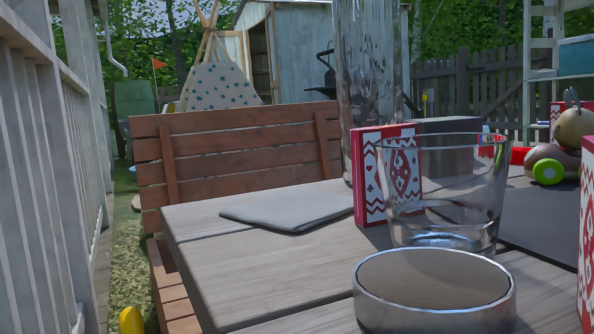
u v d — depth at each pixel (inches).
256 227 16.45
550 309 8.61
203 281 11.45
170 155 60.75
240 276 11.59
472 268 8.74
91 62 143.89
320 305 9.90
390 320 7.66
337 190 21.79
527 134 157.25
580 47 138.04
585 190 7.48
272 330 8.66
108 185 150.49
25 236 26.93
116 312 59.79
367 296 8.06
